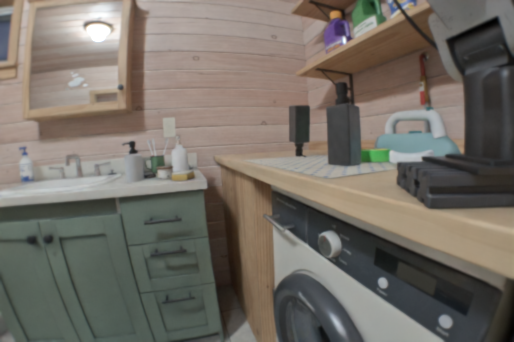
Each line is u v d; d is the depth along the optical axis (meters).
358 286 0.338
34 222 0.592
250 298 0.933
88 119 1.050
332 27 0.933
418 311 0.219
